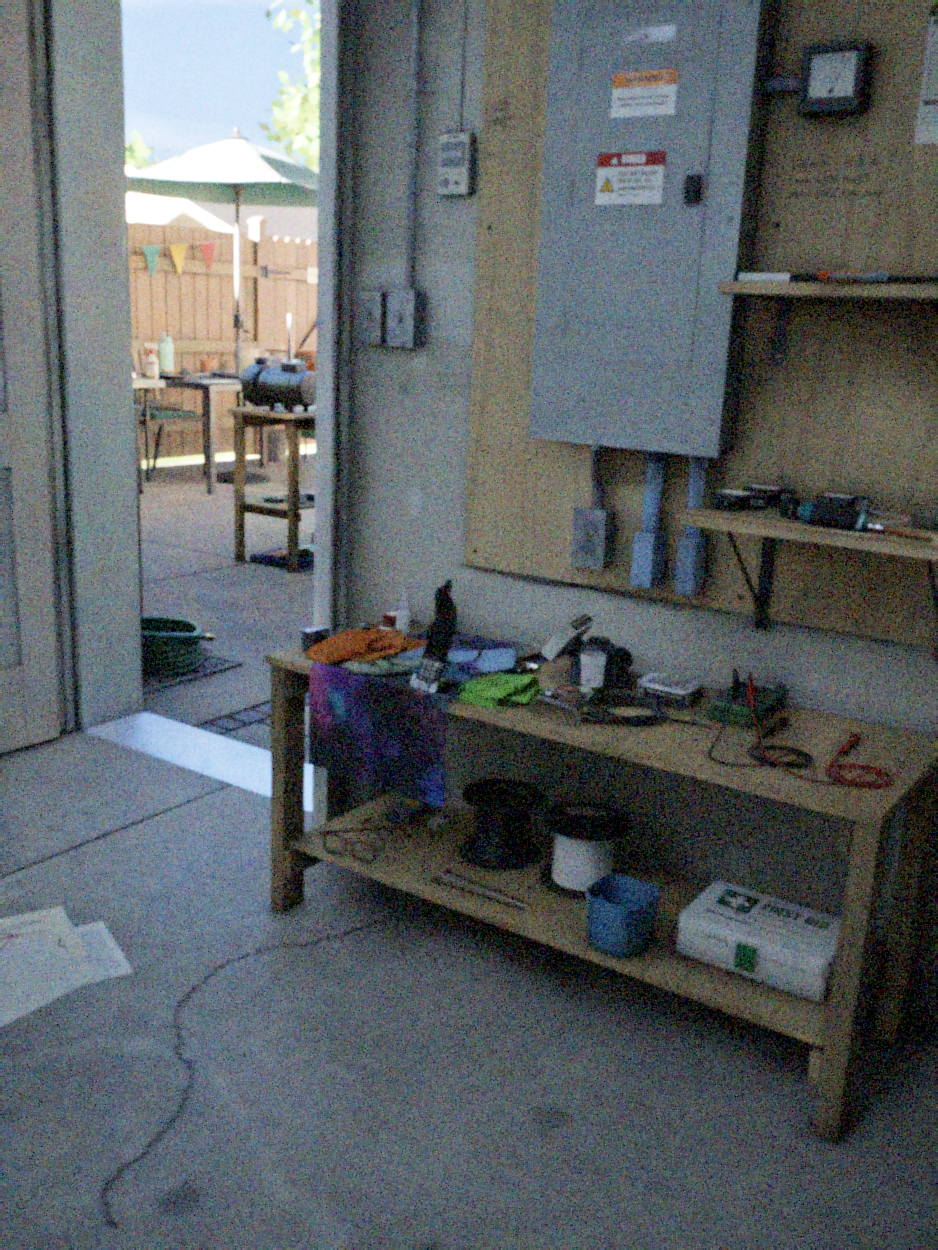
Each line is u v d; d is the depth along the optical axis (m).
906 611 2.001
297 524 5.561
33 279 3.021
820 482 2.044
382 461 2.607
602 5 2.007
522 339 2.328
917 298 1.722
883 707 2.072
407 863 2.325
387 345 2.541
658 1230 1.625
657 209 2.015
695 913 2.019
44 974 2.169
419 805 2.538
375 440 2.607
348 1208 1.640
